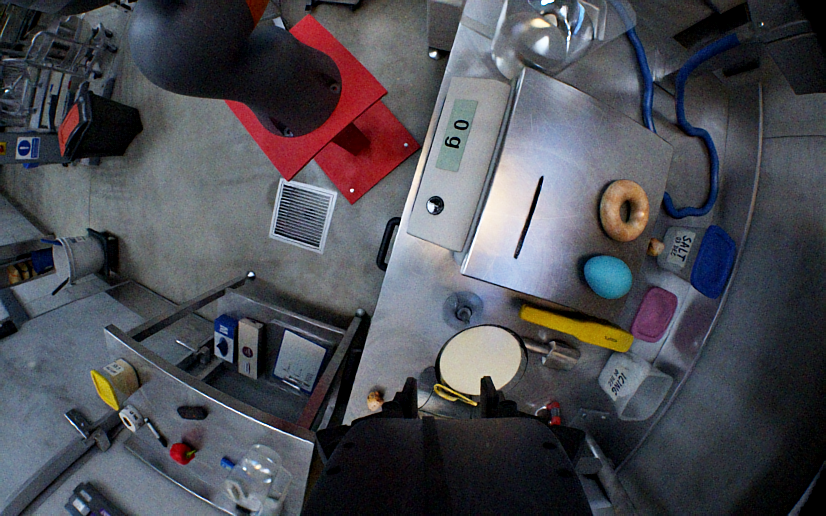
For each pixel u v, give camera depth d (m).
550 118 0.312
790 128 0.156
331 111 0.588
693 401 0.332
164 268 1.552
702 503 0.192
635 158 0.306
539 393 0.510
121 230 1.538
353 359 0.863
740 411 0.216
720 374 0.292
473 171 0.361
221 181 1.378
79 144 0.963
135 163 1.408
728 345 0.294
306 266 1.436
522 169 0.331
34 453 0.315
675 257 0.367
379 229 1.356
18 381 0.461
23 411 0.393
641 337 0.452
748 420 0.191
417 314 0.494
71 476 0.403
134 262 1.581
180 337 1.295
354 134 1.008
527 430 0.100
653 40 0.321
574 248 0.346
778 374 0.162
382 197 1.320
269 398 1.292
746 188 0.289
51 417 0.484
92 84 1.296
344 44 1.161
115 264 1.566
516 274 0.363
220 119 1.299
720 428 0.243
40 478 0.270
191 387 0.587
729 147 0.329
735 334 0.284
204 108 1.290
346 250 1.395
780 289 0.199
